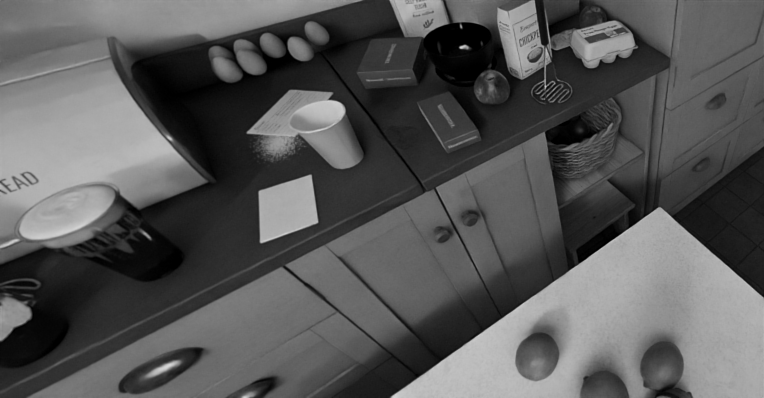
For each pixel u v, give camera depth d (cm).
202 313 66.7
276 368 84.4
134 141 67.9
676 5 102.1
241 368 78.0
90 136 65.3
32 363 55.0
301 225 70.9
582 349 64.3
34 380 54.4
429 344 116.5
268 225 70.6
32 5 73.7
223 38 92.6
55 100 64.5
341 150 76.7
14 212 62.0
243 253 67.1
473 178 90.4
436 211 88.5
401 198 77.7
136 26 83.6
